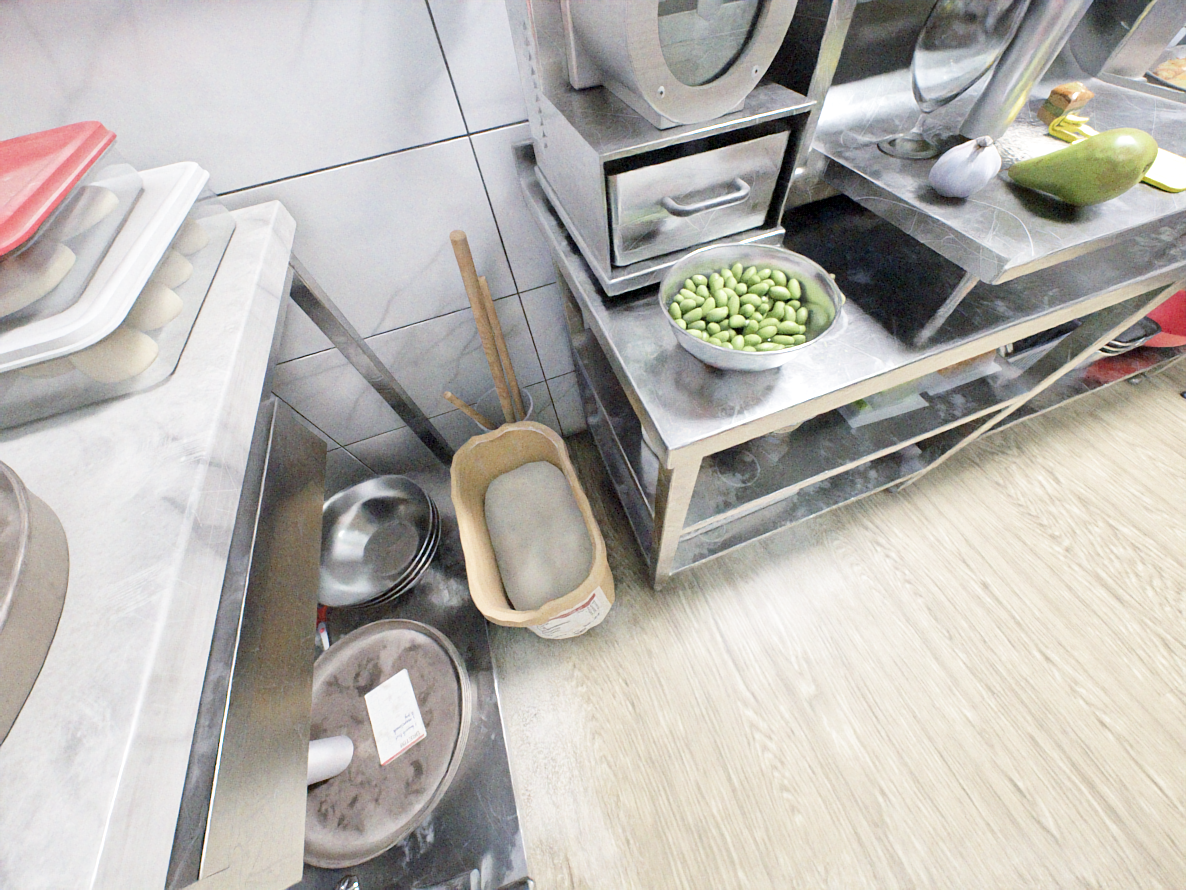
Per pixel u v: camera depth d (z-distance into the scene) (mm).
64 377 380
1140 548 1023
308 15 461
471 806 723
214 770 238
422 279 761
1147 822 749
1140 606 950
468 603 928
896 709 882
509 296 860
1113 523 1064
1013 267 312
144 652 228
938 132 454
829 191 489
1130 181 314
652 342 408
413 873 679
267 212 548
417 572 876
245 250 492
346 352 738
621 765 868
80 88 444
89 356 340
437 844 698
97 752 202
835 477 1029
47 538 254
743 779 838
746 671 947
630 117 362
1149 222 332
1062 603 969
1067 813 766
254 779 285
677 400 362
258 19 450
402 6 481
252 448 379
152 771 209
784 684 926
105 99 456
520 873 669
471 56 539
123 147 491
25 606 223
